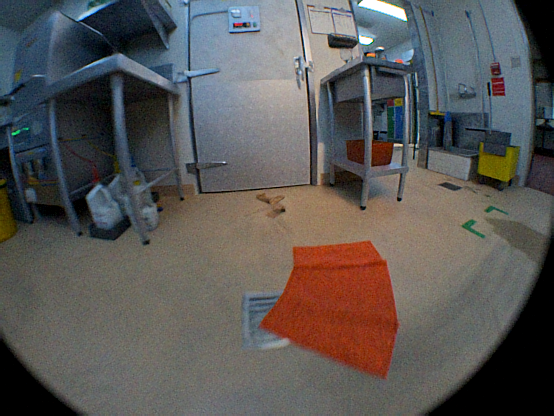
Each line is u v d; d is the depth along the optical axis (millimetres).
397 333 243
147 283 512
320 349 268
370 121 839
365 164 900
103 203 813
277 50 1262
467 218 550
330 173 1388
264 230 884
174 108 1323
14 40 822
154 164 1404
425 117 1433
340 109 1370
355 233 746
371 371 174
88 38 830
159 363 232
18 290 229
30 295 248
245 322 386
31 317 174
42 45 515
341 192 1261
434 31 1187
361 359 213
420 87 1417
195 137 1377
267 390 188
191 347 296
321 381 190
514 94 490
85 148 947
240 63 1275
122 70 577
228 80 1299
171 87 1088
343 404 122
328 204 1097
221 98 1323
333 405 126
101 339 244
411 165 1721
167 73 1199
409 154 2336
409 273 423
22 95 563
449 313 210
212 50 1243
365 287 432
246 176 1450
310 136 1435
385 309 328
